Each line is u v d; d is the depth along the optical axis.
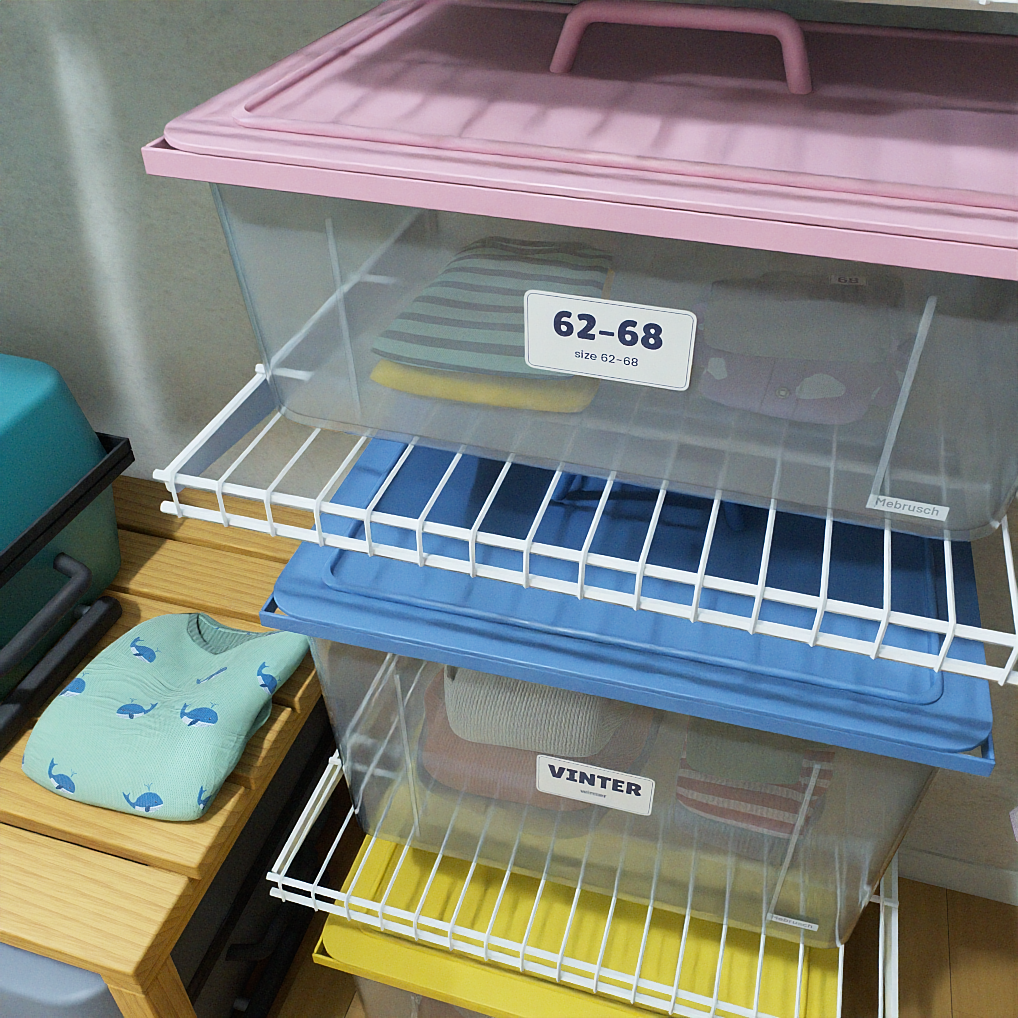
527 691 0.742
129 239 0.912
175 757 0.718
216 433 0.549
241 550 0.975
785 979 0.788
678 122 0.441
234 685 0.773
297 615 0.582
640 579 0.448
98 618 0.861
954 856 1.102
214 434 0.547
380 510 0.658
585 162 0.400
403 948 0.808
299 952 1.067
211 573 0.943
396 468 0.502
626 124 0.438
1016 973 1.051
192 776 0.715
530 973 0.791
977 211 0.365
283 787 1.016
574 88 0.480
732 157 0.406
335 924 0.823
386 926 0.727
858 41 0.550
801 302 0.524
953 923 1.095
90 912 0.676
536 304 0.432
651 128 0.434
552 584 0.470
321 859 1.153
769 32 0.463
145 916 0.674
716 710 0.536
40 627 0.769
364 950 0.806
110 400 1.046
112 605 0.874
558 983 0.785
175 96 0.812
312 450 1.007
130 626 0.888
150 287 0.939
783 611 0.585
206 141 0.421
